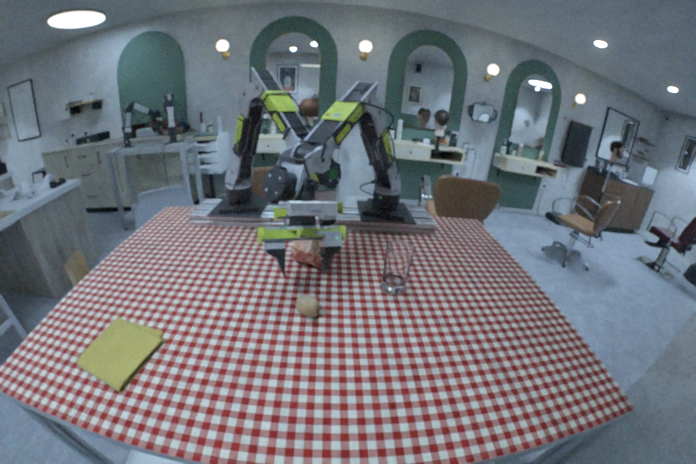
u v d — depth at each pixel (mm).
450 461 314
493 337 530
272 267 718
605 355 1355
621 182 2913
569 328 543
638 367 1216
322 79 2693
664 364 347
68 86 2341
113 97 2535
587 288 2040
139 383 380
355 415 384
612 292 1982
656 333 1461
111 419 311
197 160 2517
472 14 2065
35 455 642
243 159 831
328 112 600
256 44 2450
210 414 360
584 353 471
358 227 925
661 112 2729
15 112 2308
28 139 2555
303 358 476
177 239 813
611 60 1915
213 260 727
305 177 523
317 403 399
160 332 477
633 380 1139
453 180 1808
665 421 308
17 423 718
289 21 2351
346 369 461
